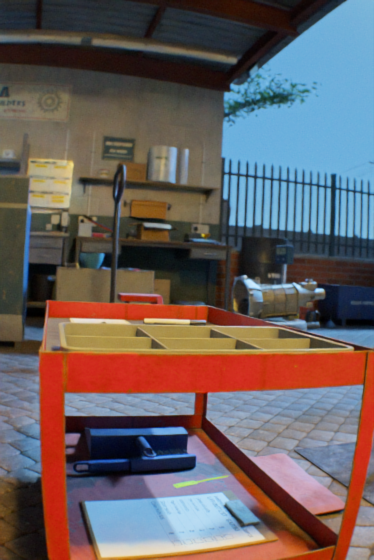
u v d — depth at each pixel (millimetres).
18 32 4056
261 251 5600
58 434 538
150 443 1156
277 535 785
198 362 583
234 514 856
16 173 5434
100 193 5714
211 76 5951
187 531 789
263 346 775
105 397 2197
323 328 5685
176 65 5822
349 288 6010
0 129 5350
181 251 5637
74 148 5604
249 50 5198
